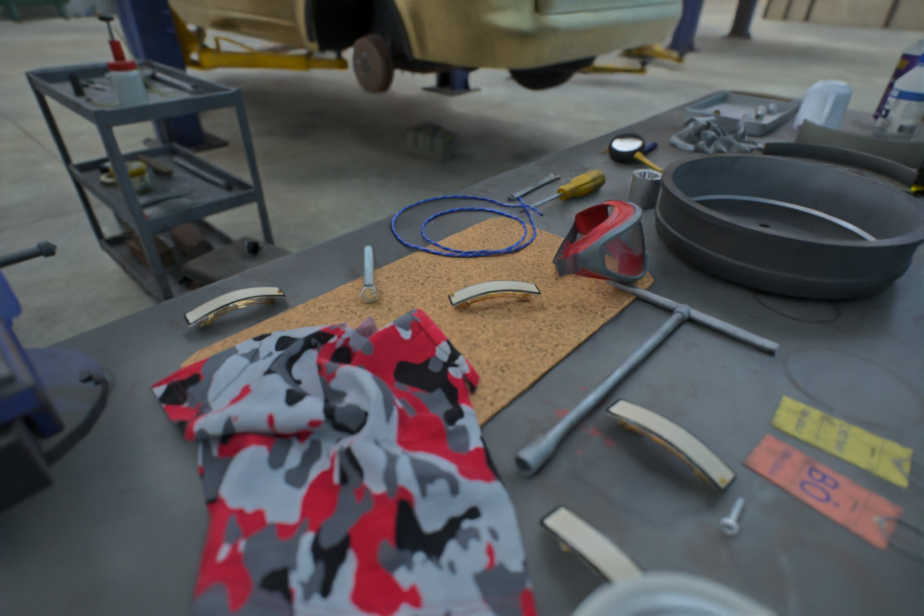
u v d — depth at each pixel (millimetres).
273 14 3158
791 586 305
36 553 315
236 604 280
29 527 329
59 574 304
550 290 566
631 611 211
